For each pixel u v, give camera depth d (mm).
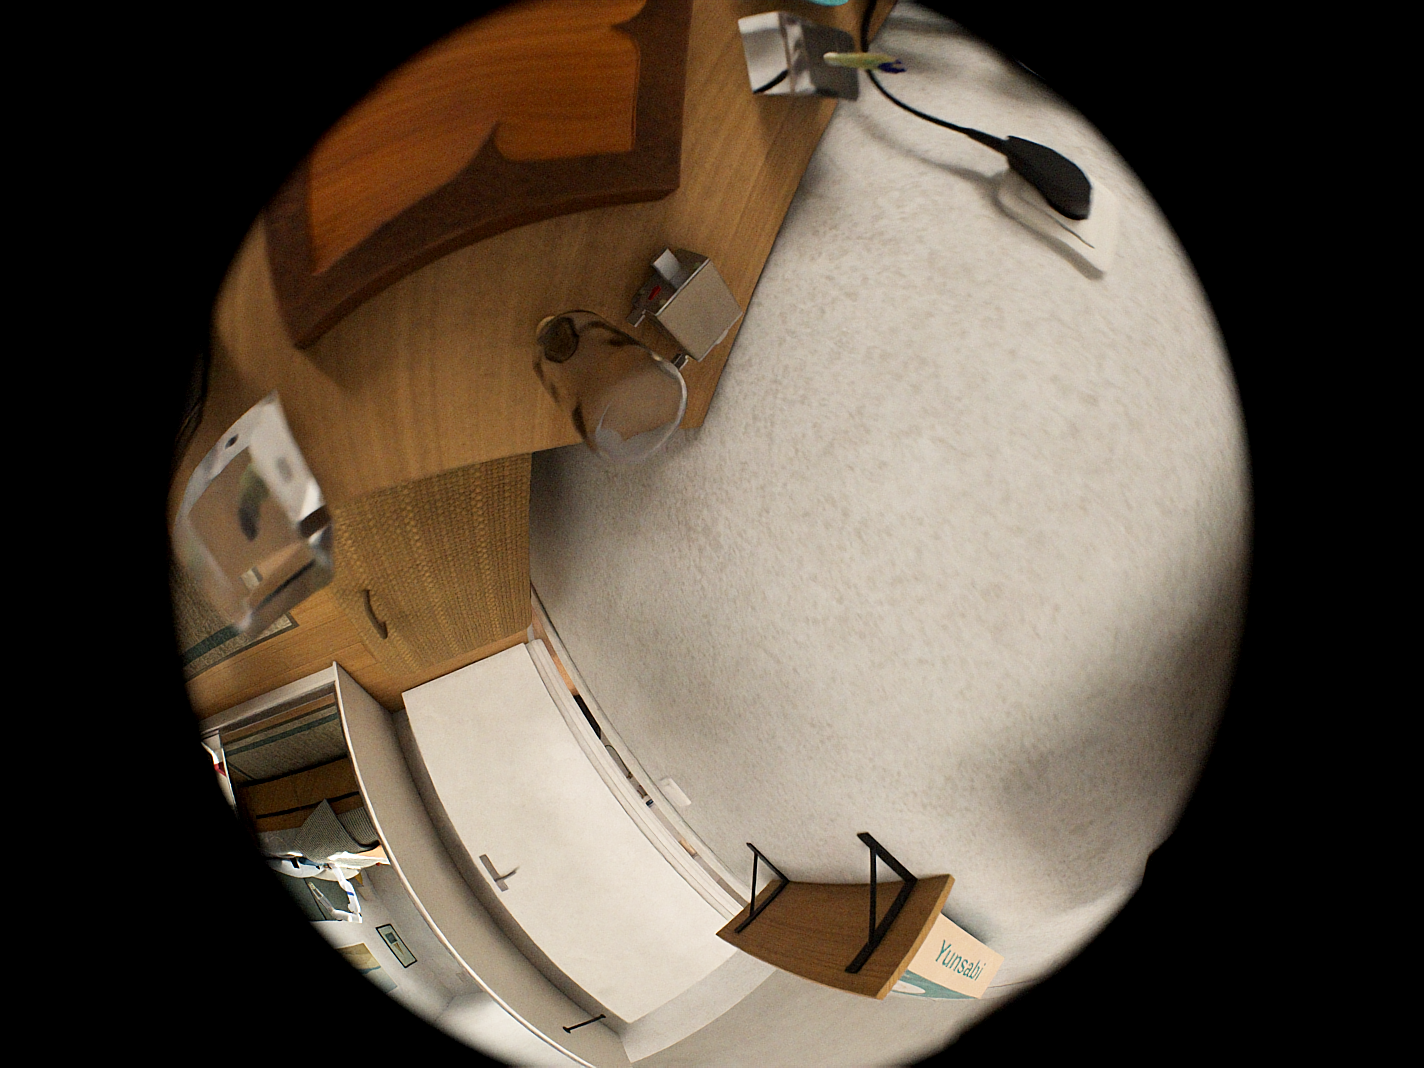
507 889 782
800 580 283
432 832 849
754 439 280
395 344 93
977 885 168
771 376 251
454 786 1028
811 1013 383
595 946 716
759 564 312
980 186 88
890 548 219
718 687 413
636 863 1120
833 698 286
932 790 219
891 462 204
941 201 113
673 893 1048
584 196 92
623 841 1186
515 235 100
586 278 141
